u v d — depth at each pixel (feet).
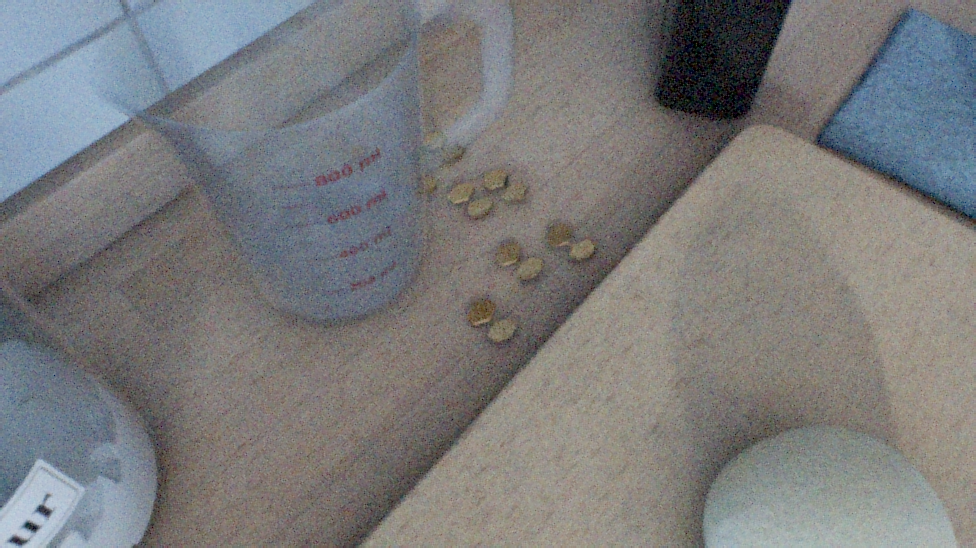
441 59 1.558
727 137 1.435
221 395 1.161
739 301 1.173
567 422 1.070
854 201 1.276
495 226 1.328
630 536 0.985
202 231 1.329
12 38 1.028
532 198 1.361
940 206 1.343
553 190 1.370
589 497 1.013
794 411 1.075
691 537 0.983
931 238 1.234
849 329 1.145
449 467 1.037
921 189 1.351
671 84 1.398
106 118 1.215
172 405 1.153
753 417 1.071
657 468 1.033
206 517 1.061
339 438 1.123
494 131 1.449
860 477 0.864
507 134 1.444
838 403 1.081
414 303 1.246
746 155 1.333
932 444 1.046
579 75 1.529
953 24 1.606
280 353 1.199
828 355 1.122
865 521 0.829
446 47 1.577
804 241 1.233
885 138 1.416
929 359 1.116
